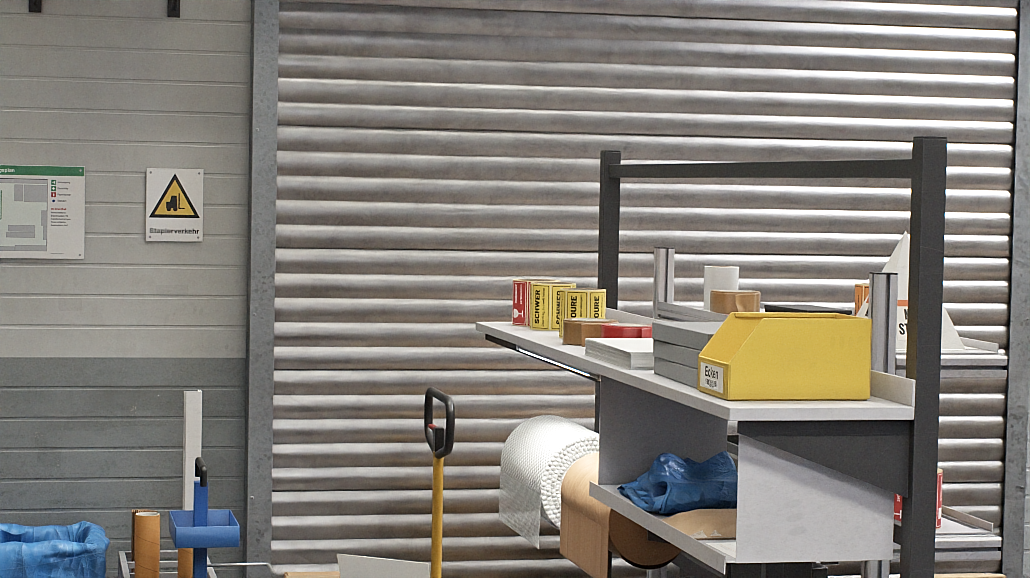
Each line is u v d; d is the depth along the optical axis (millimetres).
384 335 6911
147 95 6798
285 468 6872
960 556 3658
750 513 3116
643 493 3727
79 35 6741
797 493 3130
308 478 6881
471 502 7007
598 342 3858
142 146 6803
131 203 6807
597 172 7042
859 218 7258
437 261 6937
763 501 3119
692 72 7098
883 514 3163
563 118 7006
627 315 4633
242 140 6874
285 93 6798
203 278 6870
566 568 7092
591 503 4112
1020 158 7364
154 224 6820
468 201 6955
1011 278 7384
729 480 3558
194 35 6821
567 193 7023
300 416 6866
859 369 3186
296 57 6800
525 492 4558
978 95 7333
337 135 6842
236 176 6877
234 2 6844
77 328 6789
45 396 6778
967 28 7318
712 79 7114
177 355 6864
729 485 3534
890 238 7289
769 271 7196
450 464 6989
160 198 6820
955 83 7310
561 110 7012
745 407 3061
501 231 6982
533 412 7039
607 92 7036
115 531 6850
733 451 4427
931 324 3117
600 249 4881
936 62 7290
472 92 6933
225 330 6895
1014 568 7443
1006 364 3658
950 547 3653
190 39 6819
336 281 6867
